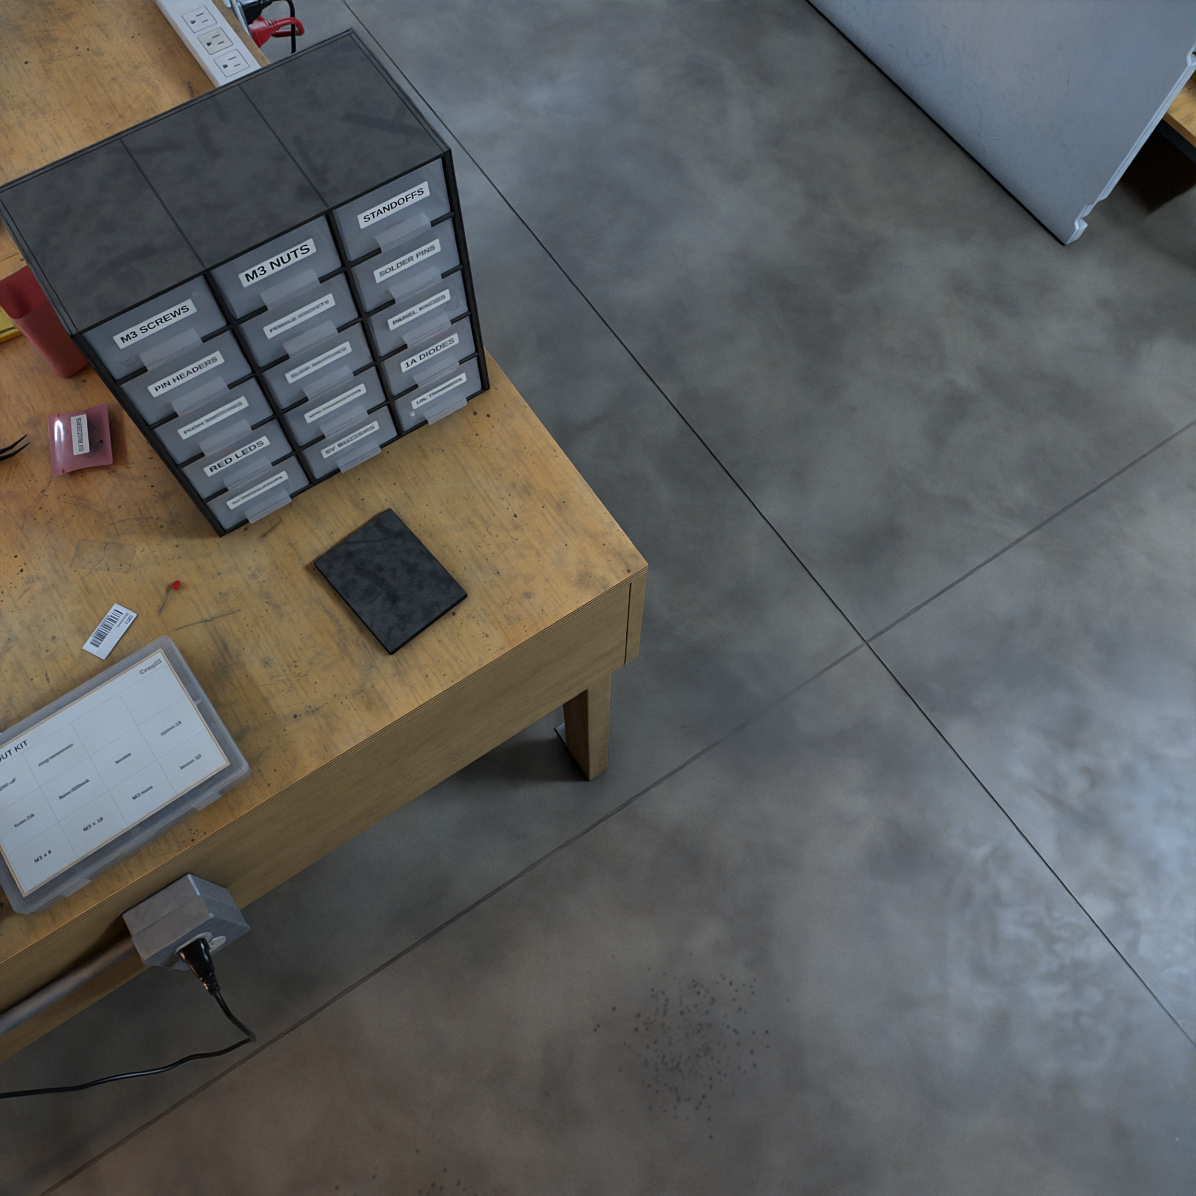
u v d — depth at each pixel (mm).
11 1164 1576
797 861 1746
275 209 766
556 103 2380
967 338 2140
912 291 2184
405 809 1777
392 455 1049
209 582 997
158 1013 1656
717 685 1861
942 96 2305
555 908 1717
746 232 2242
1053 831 1765
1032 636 1896
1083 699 1852
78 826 880
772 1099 1611
